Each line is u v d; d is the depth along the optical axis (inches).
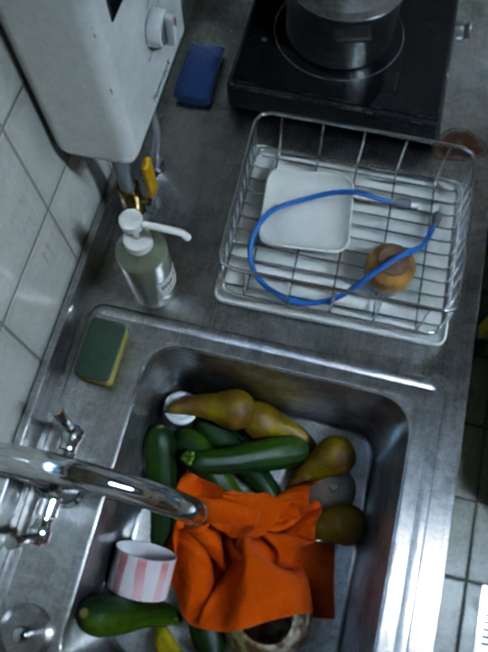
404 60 38.28
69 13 20.03
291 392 36.94
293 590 34.17
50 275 31.14
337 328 34.99
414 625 29.70
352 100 37.25
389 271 33.05
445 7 39.79
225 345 34.62
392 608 29.90
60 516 31.56
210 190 38.16
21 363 30.04
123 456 33.84
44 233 29.40
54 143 28.29
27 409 31.38
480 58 41.56
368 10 34.26
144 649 36.18
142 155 39.10
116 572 33.72
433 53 38.46
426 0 40.01
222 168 38.70
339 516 36.45
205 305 35.56
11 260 26.78
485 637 59.69
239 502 36.65
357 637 32.87
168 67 29.23
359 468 39.67
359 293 31.11
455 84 40.80
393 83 37.66
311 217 36.28
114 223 37.30
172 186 38.29
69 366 34.40
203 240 36.98
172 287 34.50
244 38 39.04
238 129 39.70
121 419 33.26
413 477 32.04
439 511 31.53
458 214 36.84
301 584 34.99
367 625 31.57
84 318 35.37
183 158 38.99
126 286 36.02
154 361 35.08
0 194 24.65
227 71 41.34
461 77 41.00
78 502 31.57
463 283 31.24
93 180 33.90
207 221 37.42
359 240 36.70
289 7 36.71
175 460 37.07
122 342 33.89
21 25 21.05
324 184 36.89
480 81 40.88
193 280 36.10
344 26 34.44
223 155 39.03
